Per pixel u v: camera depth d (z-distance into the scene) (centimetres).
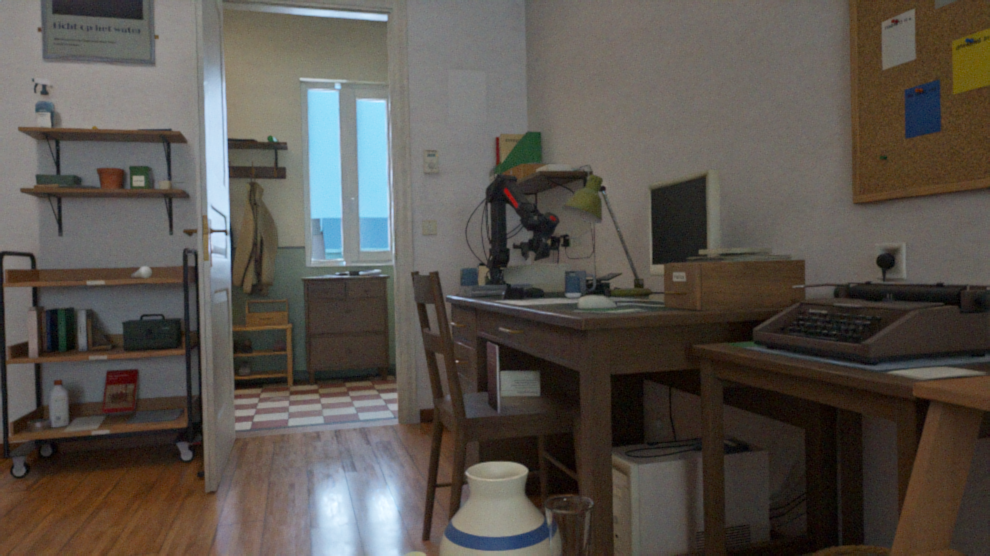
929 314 120.7
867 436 171.2
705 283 169.5
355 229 581.9
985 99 138.4
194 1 272.6
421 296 200.4
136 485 289.7
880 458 167.5
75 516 254.1
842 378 115.4
